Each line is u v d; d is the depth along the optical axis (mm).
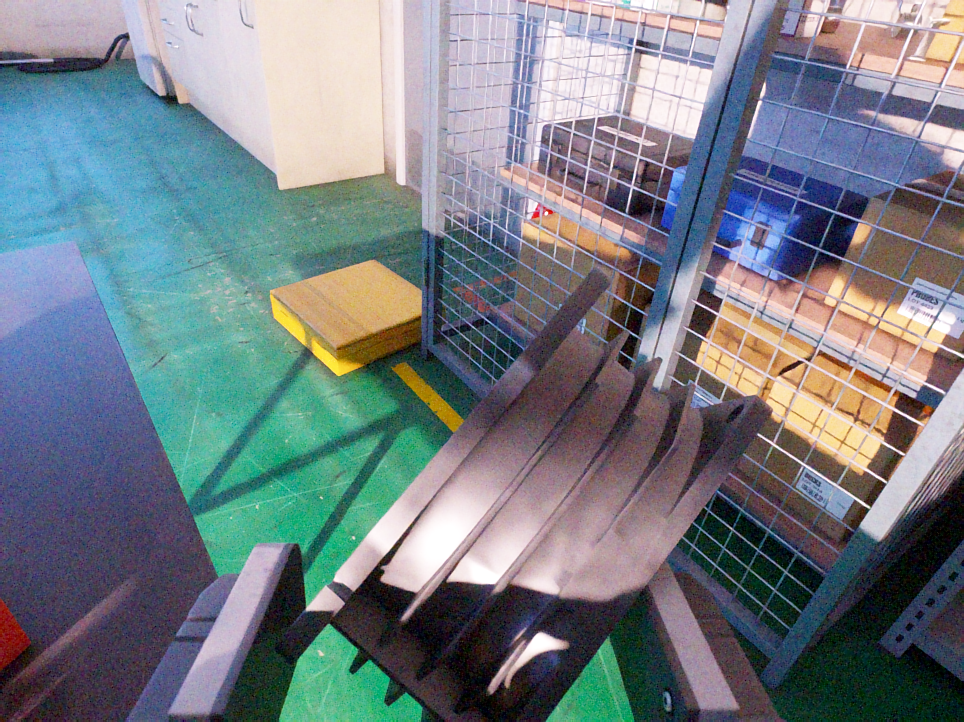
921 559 1329
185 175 2942
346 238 2476
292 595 106
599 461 96
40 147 3139
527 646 91
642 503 97
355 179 3041
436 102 1362
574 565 94
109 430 426
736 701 82
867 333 1018
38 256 624
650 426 108
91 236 2350
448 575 96
